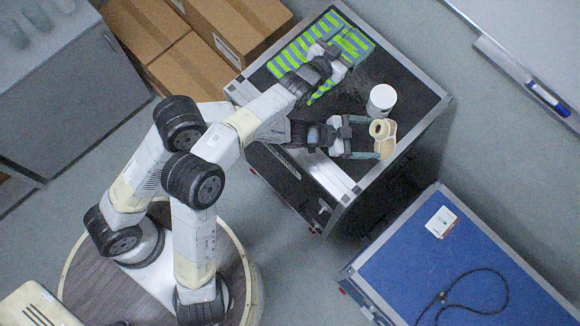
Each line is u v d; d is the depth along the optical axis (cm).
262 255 234.5
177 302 116.6
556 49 114.6
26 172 232.7
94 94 211.5
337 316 226.9
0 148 192.7
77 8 180.2
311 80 117.3
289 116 154.9
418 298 169.8
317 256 234.6
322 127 132.1
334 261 234.0
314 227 203.5
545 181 156.8
